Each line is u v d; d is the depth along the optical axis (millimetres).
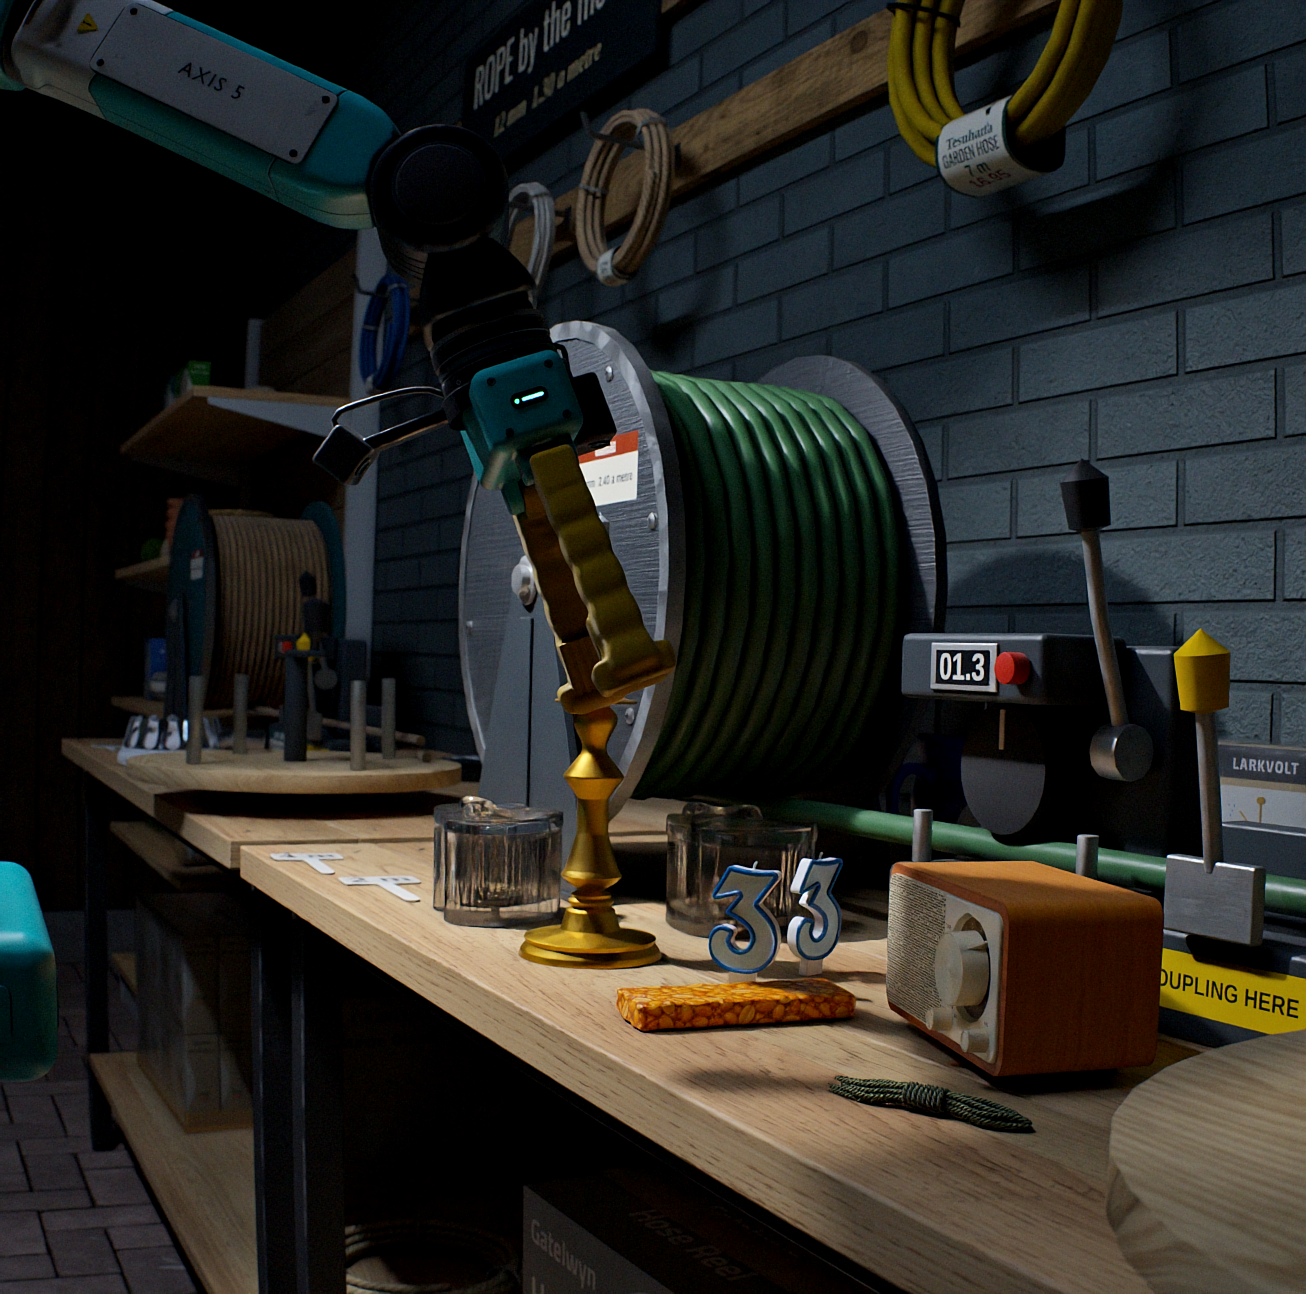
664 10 2112
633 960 928
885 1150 581
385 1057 2137
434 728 2928
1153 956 672
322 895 1162
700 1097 650
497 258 779
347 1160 2111
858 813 1074
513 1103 2231
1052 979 661
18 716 4472
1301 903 731
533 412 759
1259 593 1211
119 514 4610
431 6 3116
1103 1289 441
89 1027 2820
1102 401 1375
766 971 926
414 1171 2159
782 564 1165
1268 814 996
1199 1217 366
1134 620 1337
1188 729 861
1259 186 1207
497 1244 1918
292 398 3208
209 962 2407
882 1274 523
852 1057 723
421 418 799
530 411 759
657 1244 1251
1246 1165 406
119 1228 2445
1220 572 1249
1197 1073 506
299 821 1643
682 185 2051
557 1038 770
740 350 1949
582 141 2399
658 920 1099
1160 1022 771
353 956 1251
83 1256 2304
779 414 1247
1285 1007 699
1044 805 901
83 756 2543
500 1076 2220
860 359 1715
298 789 1642
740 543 1145
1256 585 1214
